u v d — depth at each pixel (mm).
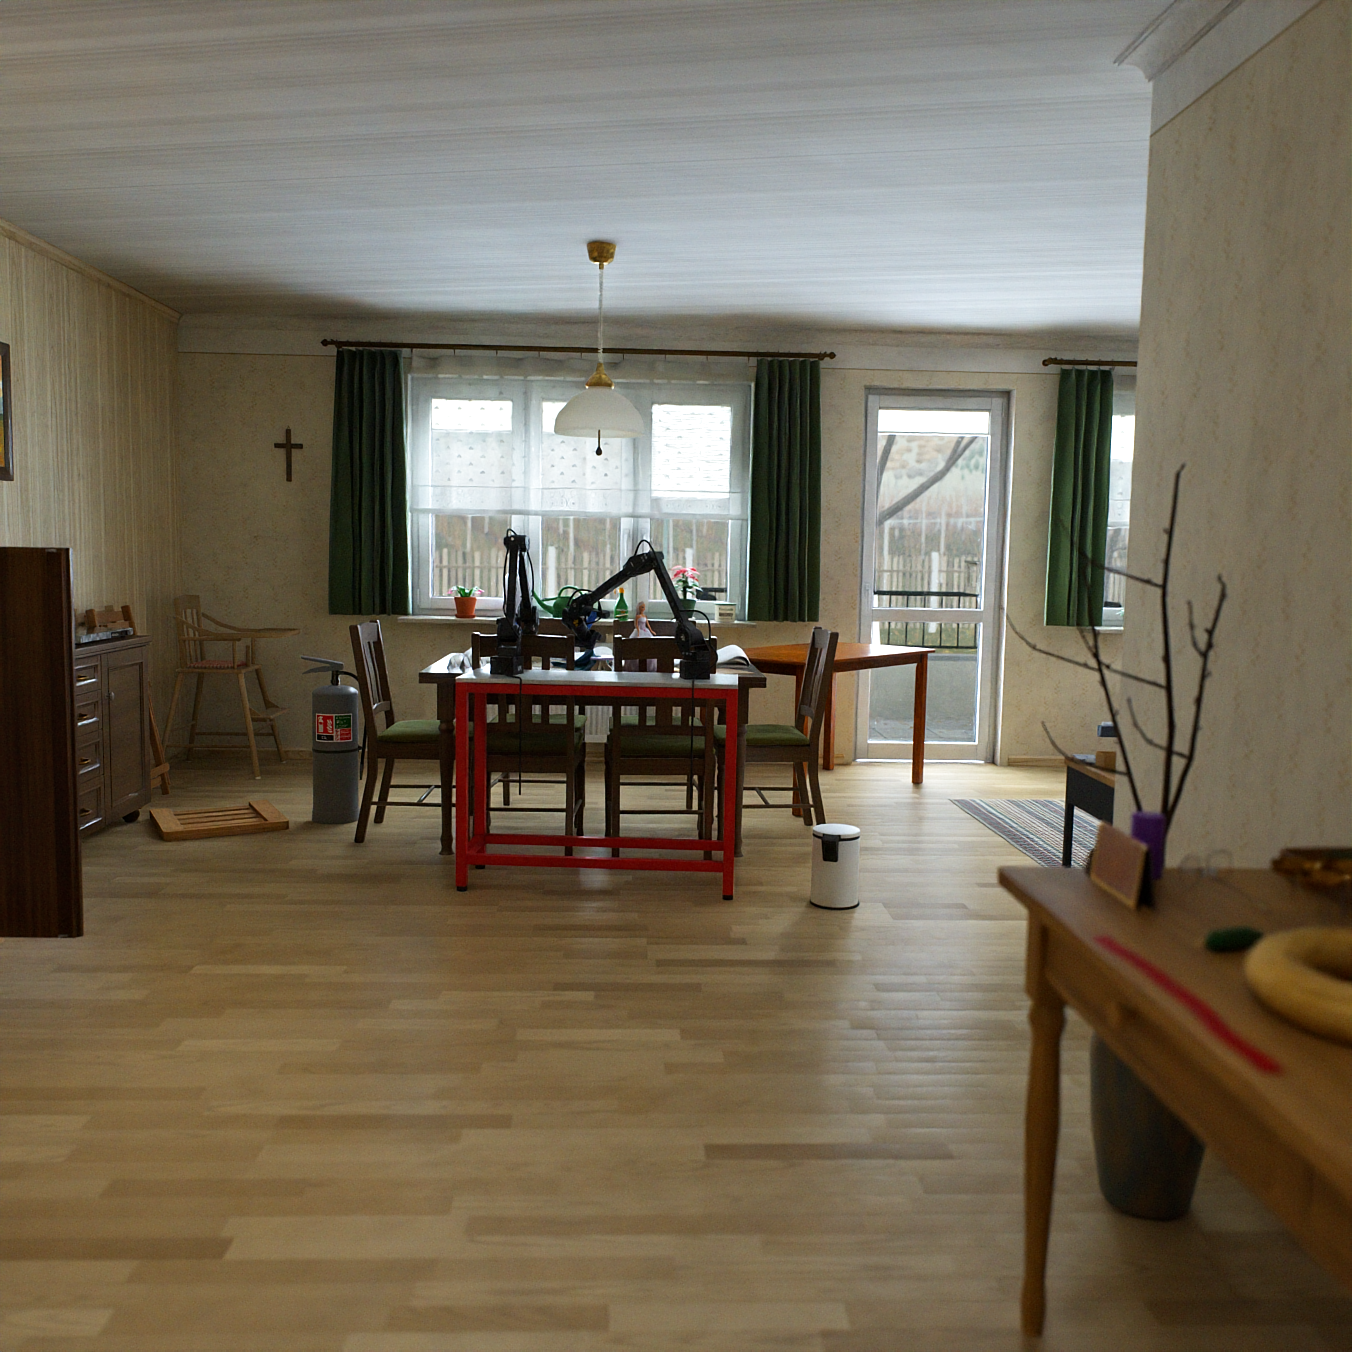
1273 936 1452
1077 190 4261
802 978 3613
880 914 4270
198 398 6943
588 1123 2676
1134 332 6910
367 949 3801
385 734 5118
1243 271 2617
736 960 3762
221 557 7035
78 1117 2661
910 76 3274
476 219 4781
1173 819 2914
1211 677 2735
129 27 3052
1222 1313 2042
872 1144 2605
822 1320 2004
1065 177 4118
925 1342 1953
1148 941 1602
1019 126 3638
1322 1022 1268
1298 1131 1091
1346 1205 1101
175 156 4068
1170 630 2944
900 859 5047
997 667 7406
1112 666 7315
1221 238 2717
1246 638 2583
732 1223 2288
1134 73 3226
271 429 6976
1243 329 2614
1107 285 5734
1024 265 5371
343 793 5498
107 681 5040
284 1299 2033
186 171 4230
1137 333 6939
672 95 3442
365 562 6854
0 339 4964
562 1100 2786
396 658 7133
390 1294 2052
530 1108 2743
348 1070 2924
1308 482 2356
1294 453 2407
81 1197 2337
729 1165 2504
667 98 3465
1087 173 4071
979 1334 1975
